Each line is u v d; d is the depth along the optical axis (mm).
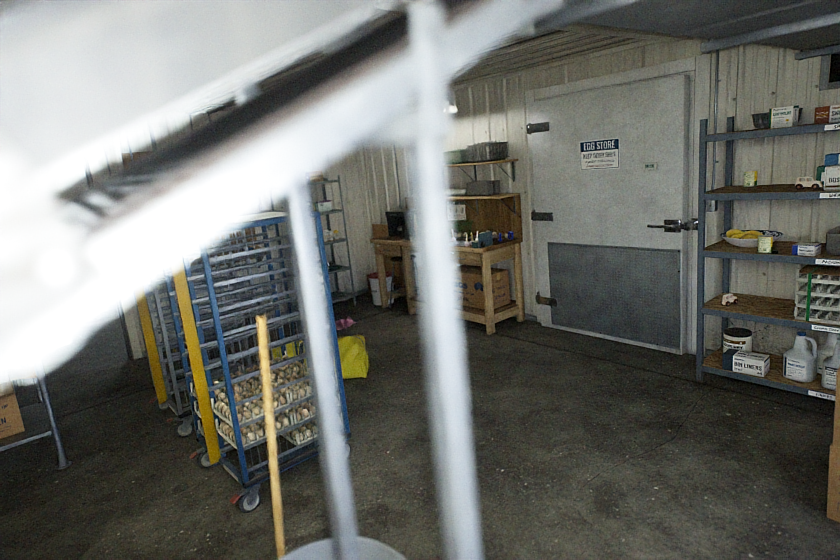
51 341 396
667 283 4211
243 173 468
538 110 4766
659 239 4186
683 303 4181
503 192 5433
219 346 2616
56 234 381
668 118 3947
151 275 434
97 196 760
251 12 459
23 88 366
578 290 4846
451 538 718
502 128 5276
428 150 603
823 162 3433
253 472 2872
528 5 698
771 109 3225
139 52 408
